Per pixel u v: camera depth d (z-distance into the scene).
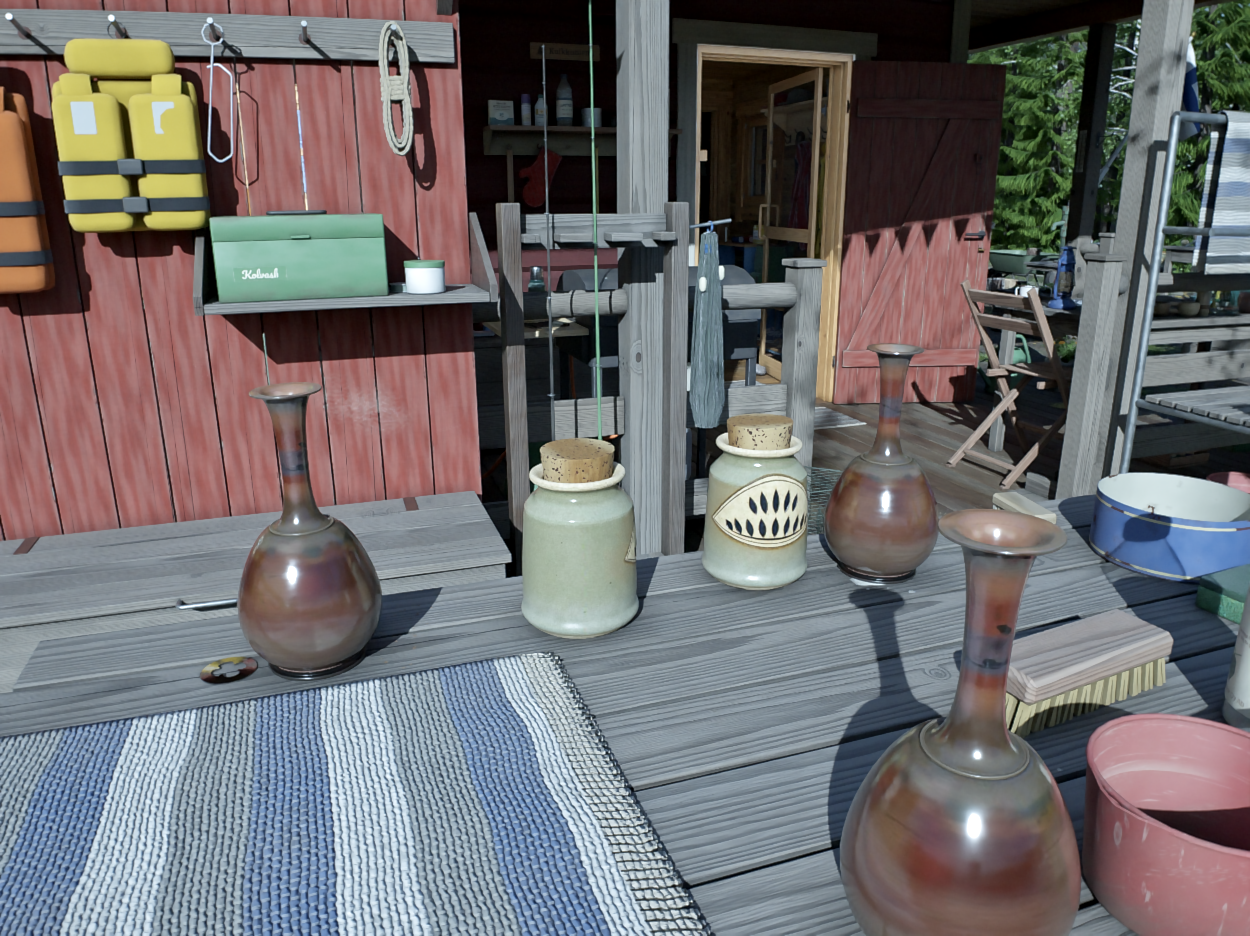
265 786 0.629
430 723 0.709
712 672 0.803
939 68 4.947
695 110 4.753
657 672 0.804
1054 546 0.405
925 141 5.059
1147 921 0.492
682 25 4.601
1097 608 0.921
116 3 1.891
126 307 2.064
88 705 0.745
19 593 1.788
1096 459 3.547
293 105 2.067
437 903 0.524
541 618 0.861
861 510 0.956
